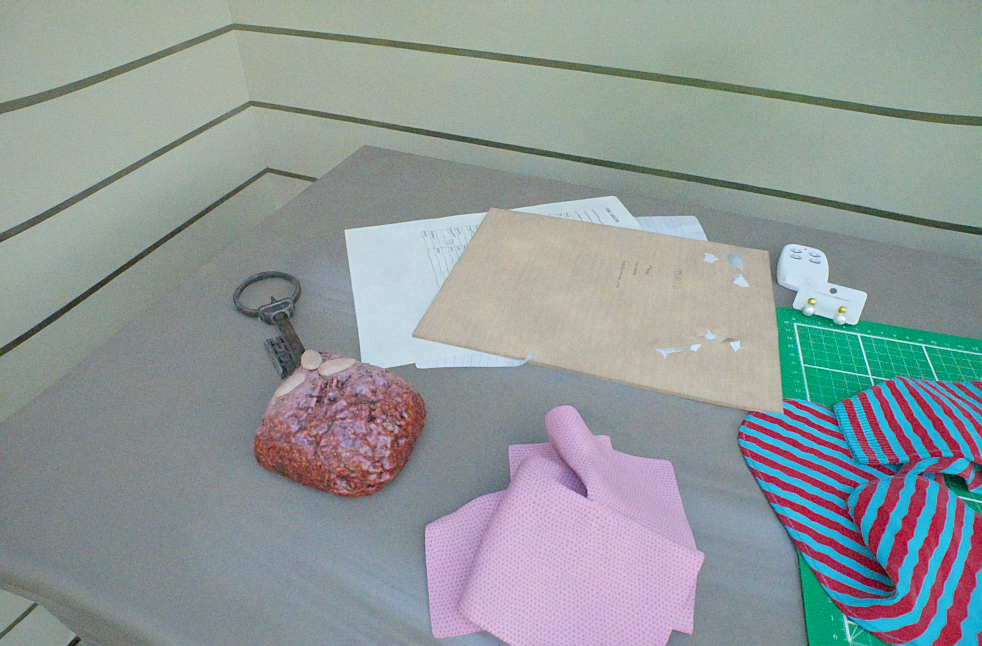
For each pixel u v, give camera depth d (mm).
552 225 607
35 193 652
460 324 487
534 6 688
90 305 751
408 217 627
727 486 377
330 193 665
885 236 694
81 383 440
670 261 559
